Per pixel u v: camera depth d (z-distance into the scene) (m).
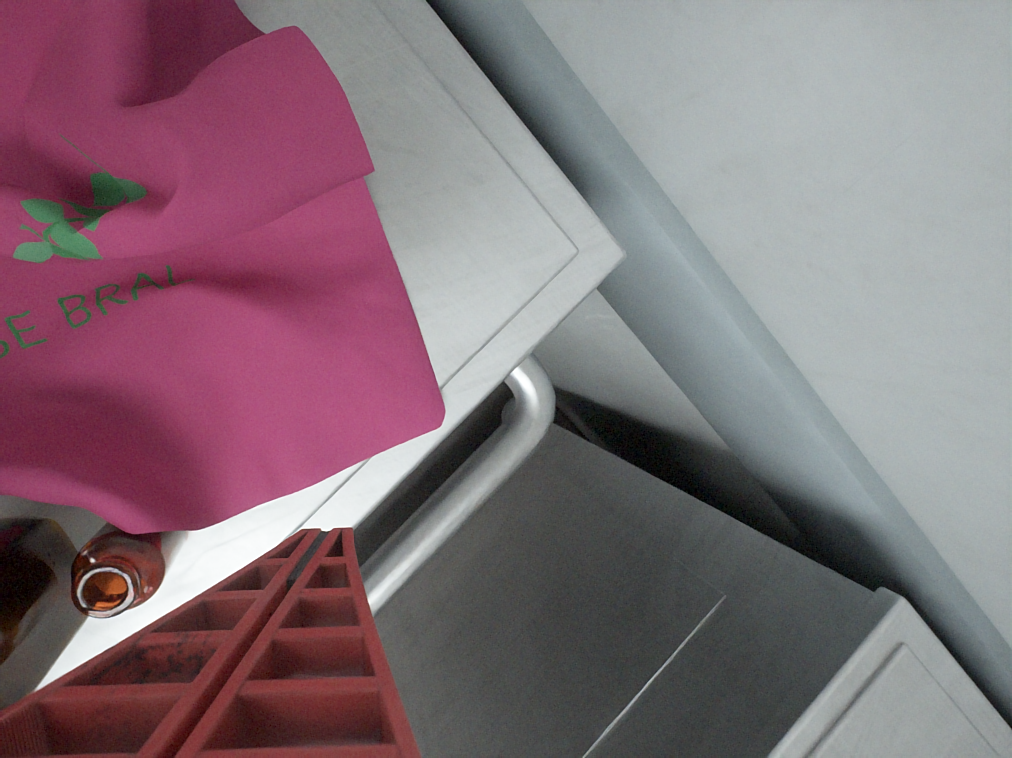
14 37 0.224
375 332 0.276
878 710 0.395
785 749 0.384
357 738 0.080
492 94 0.294
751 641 0.456
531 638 0.629
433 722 0.638
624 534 0.650
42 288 0.244
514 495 0.893
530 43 0.343
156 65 0.200
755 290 0.380
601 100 0.352
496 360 0.308
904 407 0.355
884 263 0.282
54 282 0.246
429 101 0.283
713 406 0.521
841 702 0.392
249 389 0.261
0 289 0.234
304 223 0.271
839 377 0.383
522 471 0.935
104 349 0.249
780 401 0.420
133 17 0.188
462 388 0.305
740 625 0.473
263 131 0.194
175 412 0.266
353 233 0.278
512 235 0.300
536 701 0.558
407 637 0.803
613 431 1.041
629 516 0.671
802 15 0.221
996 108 0.196
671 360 0.514
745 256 0.360
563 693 0.543
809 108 0.249
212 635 0.091
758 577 0.494
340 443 0.271
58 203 0.209
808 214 0.295
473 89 0.292
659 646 0.508
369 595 0.364
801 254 0.321
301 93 0.196
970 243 0.240
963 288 0.259
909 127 0.223
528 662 0.605
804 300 0.349
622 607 0.571
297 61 0.196
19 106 0.236
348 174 0.208
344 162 0.205
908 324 0.300
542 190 0.306
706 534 0.570
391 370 0.281
